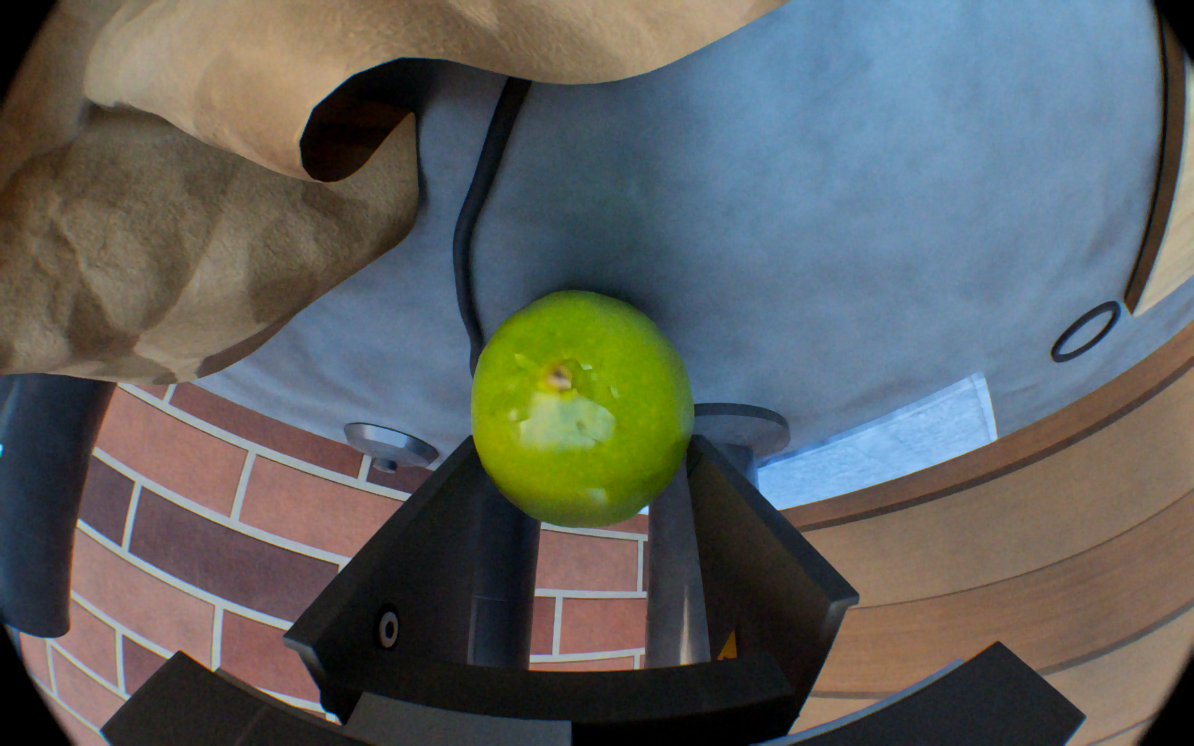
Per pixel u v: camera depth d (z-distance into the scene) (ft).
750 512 0.204
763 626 0.167
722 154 0.228
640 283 0.344
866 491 1.246
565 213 0.280
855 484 0.991
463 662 0.220
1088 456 0.528
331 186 0.200
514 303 0.376
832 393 0.512
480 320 0.402
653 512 0.589
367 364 0.501
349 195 0.210
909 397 0.518
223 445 0.765
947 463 1.000
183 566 0.538
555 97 0.200
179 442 0.666
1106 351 0.337
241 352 0.230
